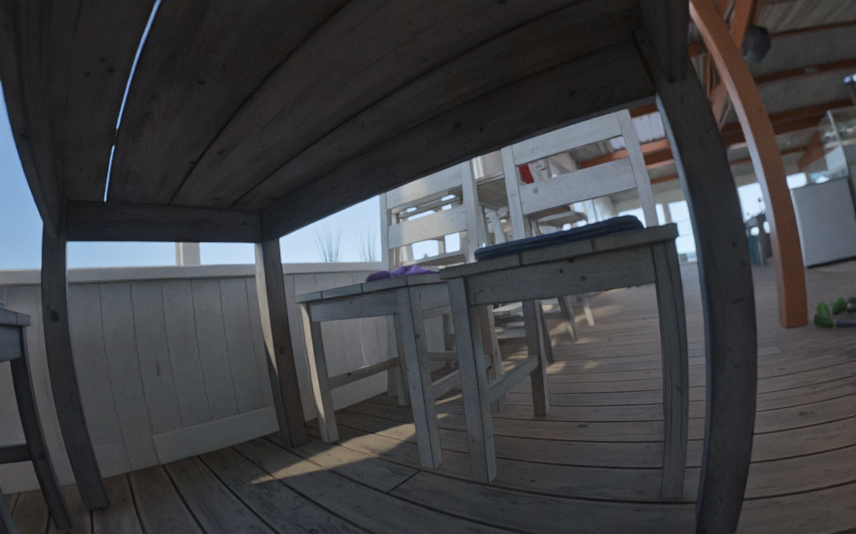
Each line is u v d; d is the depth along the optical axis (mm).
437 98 540
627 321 2170
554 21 358
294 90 450
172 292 887
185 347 891
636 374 1078
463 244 1254
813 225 2001
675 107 339
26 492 392
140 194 657
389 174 670
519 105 498
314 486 682
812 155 5079
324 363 987
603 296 4447
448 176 1188
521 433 843
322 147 659
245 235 944
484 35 387
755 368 283
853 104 2379
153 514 489
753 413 278
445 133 586
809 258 2048
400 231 1292
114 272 735
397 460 795
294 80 427
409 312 755
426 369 760
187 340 900
